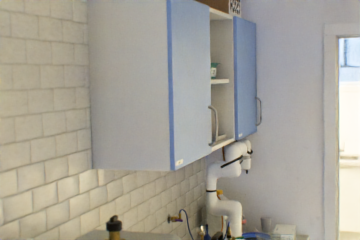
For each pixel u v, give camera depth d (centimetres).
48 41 196.9
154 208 289.0
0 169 172.3
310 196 355.5
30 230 187.1
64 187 207.0
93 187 227.9
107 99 222.4
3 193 173.7
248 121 336.0
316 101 349.9
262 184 363.3
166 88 215.4
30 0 186.5
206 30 255.1
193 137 238.3
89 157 224.6
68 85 209.3
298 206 358.1
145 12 215.3
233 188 368.8
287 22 351.0
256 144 362.4
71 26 211.1
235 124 311.9
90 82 223.9
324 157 350.0
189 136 233.4
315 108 350.4
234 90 310.6
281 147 358.1
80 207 218.1
